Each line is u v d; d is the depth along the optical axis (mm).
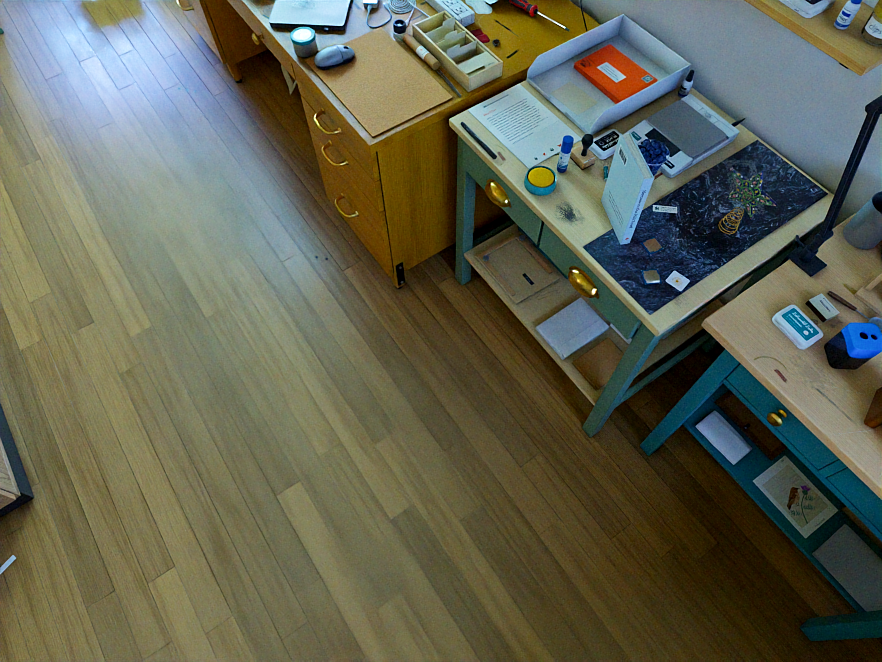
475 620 1684
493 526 1805
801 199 1427
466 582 1732
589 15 1826
